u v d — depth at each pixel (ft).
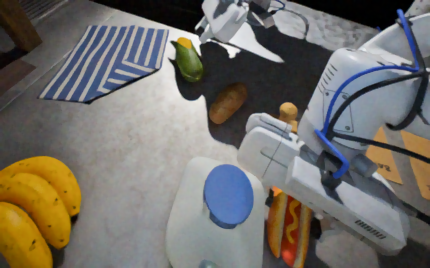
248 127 1.130
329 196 0.701
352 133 0.843
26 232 0.982
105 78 1.783
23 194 1.069
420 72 0.774
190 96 1.695
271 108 1.643
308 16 3.110
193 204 0.667
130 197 1.222
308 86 1.798
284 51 2.594
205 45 2.099
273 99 1.699
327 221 1.053
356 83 0.819
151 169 1.323
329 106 0.843
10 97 1.638
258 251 0.657
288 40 2.734
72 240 1.099
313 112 0.948
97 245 1.088
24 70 1.813
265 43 2.681
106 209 1.183
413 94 0.785
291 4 3.312
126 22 2.302
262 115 1.092
